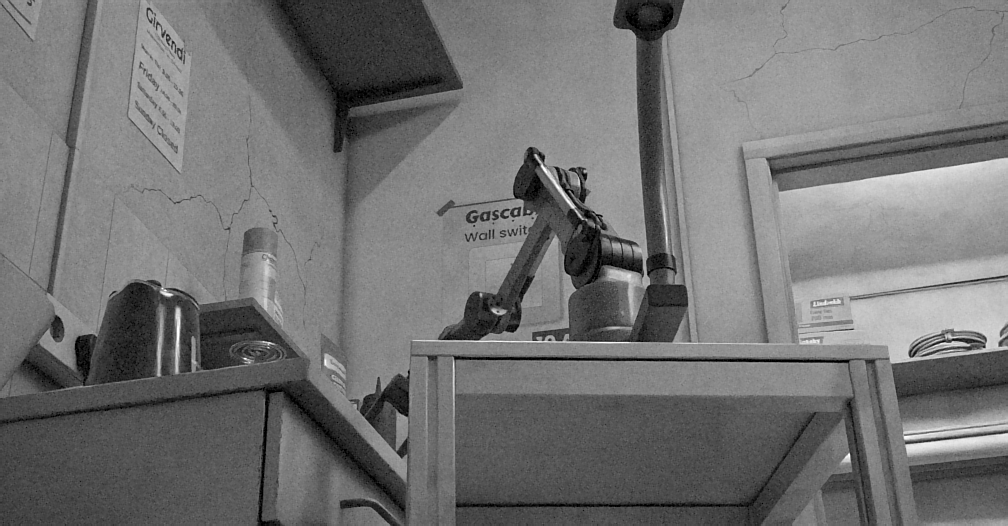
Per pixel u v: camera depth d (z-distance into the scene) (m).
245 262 2.490
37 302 1.311
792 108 3.360
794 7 3.501
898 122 3.253
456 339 1.868
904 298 6.994
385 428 1.947
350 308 3.400
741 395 1.257
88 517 1.435
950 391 6.708
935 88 3.289
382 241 3.471
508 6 3.734
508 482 1.550
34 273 2.032
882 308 6.998
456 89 3.588
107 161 2.323
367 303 3.395
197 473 1.428
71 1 2.280
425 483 1.190
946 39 3.346
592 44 3.603
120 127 2.387
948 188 6.373
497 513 1.610
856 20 3.436
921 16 3.395
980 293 6.908
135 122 2.442
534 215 3.395
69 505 1.447
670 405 1.270
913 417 6.692
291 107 3.253
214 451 1.435
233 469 1.419
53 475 1.470
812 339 6.620
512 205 3.425
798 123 3.336
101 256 2.236
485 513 1.608
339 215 3.489
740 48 3.482
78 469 1.465
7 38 2.070
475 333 1.837
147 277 2.385
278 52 3.219
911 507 1.214
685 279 3.199
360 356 3.328
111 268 2.263
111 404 1.489
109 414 1.489
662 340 1.423
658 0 1.305
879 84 3.332
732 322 3.131
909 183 6.325
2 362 1.281
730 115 3.395
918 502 6.494
